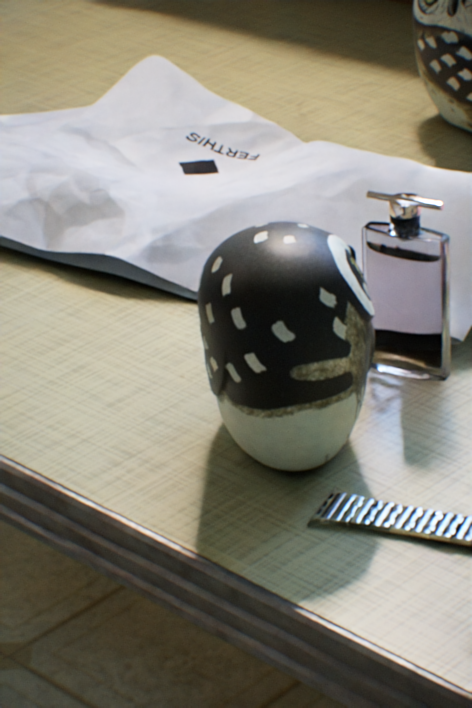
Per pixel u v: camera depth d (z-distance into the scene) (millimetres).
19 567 1917
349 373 587
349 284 585
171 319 714
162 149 836
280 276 579
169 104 859
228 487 609
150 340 700
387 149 849
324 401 585
